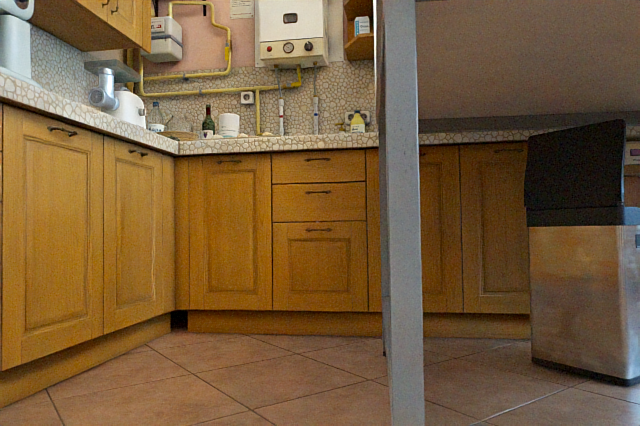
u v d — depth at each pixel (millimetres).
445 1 887
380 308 2131
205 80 2924
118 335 1912
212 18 2883
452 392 1422
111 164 1803
